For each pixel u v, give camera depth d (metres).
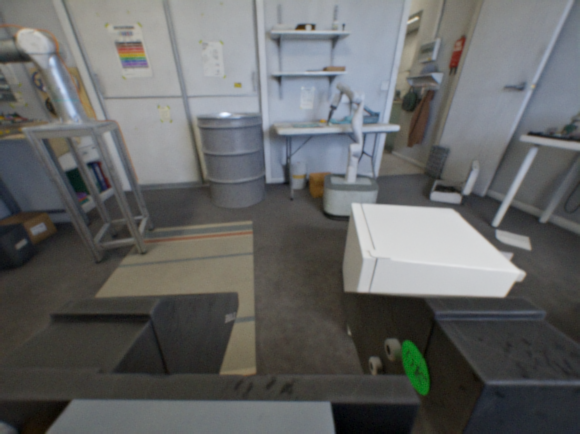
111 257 1.594
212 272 1.434
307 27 2.013
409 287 0.838
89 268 1.494
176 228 1.929
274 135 2.646
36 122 1.562
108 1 1.972
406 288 0.843
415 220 1.036
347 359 0.950
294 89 2.439
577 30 1.695
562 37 1.780
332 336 1.042
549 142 1.425
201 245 1.699
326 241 1.724
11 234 1.461
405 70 4.293
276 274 1.413
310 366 0.928
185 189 2.764
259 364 0.939
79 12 1.985
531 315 0.050
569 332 1.040
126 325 0.052
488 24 2.209
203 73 2.330
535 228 1.837
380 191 2.598
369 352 0.094
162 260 1.549
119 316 0.053
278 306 1.197
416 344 0.059
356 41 2.292
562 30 1.777
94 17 2.011
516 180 1.668
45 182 1.887
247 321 1.116
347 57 2.351
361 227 0.990
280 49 2.245
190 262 1.525
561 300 1.200
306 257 1.557
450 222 1.014
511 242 1.670
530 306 0.052
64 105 1.211
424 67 3.019
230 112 2.392
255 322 1.114
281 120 2.575
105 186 2.513
